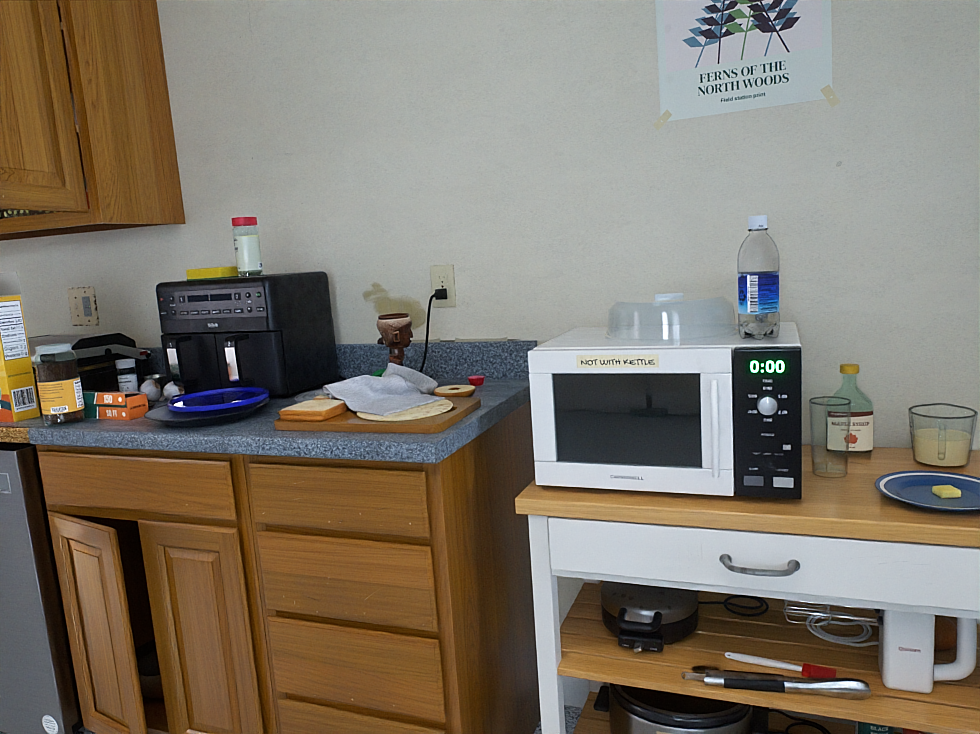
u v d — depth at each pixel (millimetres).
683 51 1635
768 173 1617
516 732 1772
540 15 1735
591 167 1753
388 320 1713
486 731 1590
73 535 1695
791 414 1227
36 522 1764
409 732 1470
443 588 1408
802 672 1361
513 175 1825
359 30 1907
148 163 2083
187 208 2204
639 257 1748
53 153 1818
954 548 1139
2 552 1795
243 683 1612
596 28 1695
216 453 1555
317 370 1951
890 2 1482
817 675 1349
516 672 1775
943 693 1287
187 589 1632
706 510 1266
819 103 1558
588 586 1778
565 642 1534
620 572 1344
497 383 1857
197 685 1672
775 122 1594
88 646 1759
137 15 2050
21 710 1876
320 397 1611
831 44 1531
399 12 1859
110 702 1745
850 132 1547
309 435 1436
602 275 1787
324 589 1486
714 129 1641
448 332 1963
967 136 1474
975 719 1214
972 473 1360
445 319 1959
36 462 1765
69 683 1844
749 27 1580
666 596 1497
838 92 1542
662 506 1298
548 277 1837
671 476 1318
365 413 1497
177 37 2112
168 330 1914
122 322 2376
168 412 1688
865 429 1488
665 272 1732
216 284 1833
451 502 1427
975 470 1375
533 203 1819
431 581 1393
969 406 1554
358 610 1464
